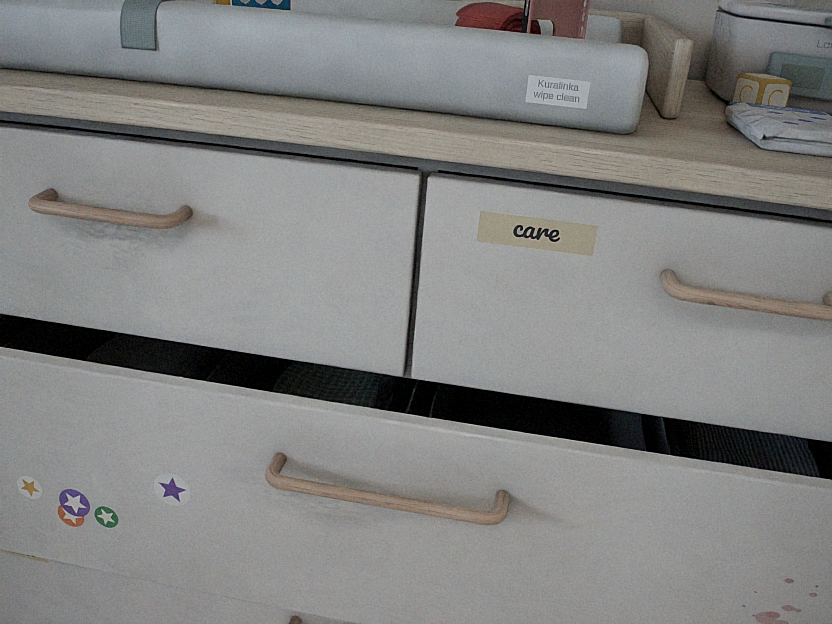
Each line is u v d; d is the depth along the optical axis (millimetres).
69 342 1070
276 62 682
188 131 691
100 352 1028
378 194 662
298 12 686
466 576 738
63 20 698
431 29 658
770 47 828
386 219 669
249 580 787
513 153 617
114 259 730
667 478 660
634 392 694
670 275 632
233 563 781
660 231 634
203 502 756
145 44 692
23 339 968
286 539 757
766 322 649
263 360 1089
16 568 922
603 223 639
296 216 682
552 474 677
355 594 770
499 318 688
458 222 660
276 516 748
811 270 625
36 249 740
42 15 700
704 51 1042
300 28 668
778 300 603
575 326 679
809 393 667
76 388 728
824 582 675
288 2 772
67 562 823
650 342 673
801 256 622
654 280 651
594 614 731
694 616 713
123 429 737
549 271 663
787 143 655
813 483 645
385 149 633
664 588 706
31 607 945
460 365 713
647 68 640
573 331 681
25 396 742
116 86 690
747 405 681
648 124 719
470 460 685
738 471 654
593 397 703
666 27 827
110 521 786
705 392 683
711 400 685
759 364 664
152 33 687
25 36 710
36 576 921
